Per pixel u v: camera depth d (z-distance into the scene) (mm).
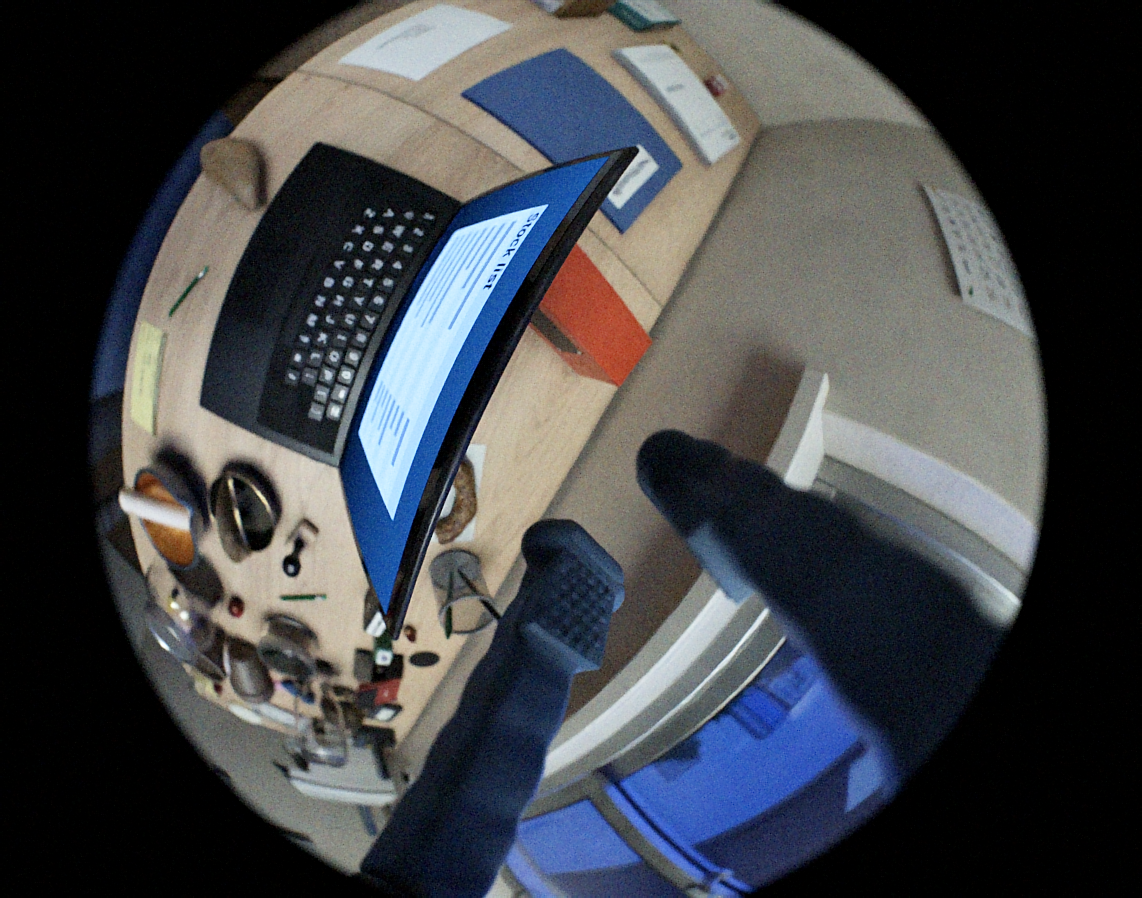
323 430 249
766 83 231
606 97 242
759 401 279
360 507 192
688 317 408
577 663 62
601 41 171
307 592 290
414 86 138
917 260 122
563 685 57
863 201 182
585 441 448
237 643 203
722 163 386
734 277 362
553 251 118
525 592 78
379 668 356
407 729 496
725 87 271
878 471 206
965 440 80
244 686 154
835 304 226
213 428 171
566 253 116
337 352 233
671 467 67
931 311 116
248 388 185
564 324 268
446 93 165
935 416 114
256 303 162
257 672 199
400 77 119
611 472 408
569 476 471
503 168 252
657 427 378
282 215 140
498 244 150
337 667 344
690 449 68
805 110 238
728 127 329
